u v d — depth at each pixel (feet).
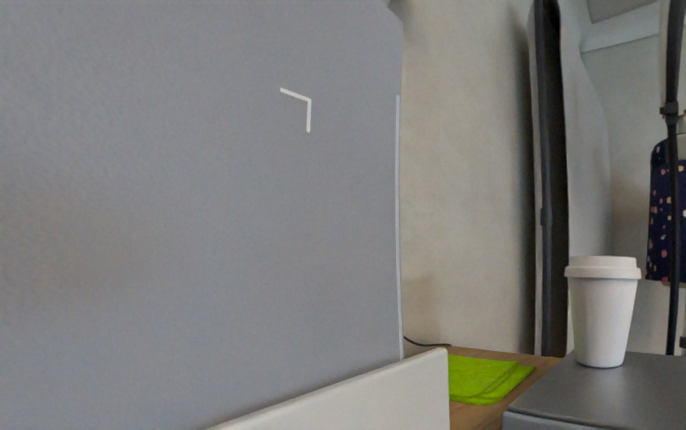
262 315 0.434
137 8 0.282
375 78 0.549
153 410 0.316
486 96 2.621
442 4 1.974
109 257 0.276
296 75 0.419
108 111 0.269
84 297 0.265
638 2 4.572
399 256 0.666
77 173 0.257
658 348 5.854
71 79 0.254
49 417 0.255
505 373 1.567
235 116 0.359
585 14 4.809
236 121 0.361
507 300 3.249
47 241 0.247
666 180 3.309
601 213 4.601
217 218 0.363
